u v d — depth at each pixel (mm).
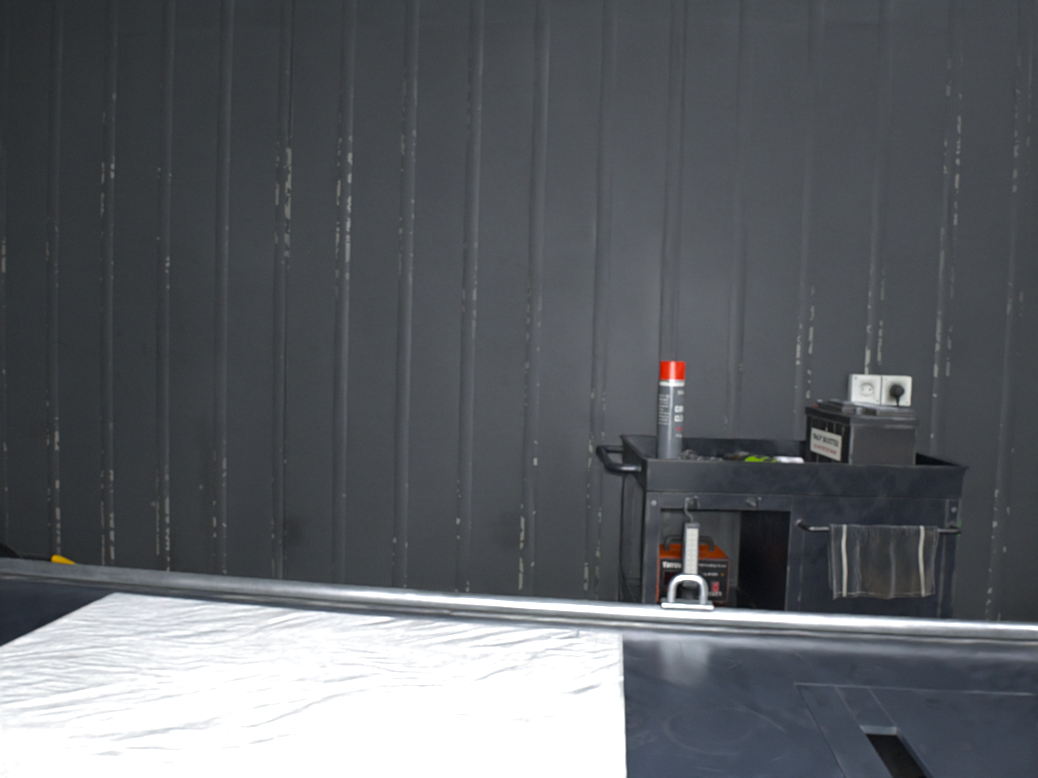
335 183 2567
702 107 2429
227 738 703
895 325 2404
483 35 2489
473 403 2559
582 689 832
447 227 2536
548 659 911
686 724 762
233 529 2673
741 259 2440
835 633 1005
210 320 2640
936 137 2359
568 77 2468
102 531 2726
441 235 2539
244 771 650
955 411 2398
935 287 2385
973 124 2345
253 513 2661
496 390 2548
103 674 822
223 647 912
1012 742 728
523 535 2563
